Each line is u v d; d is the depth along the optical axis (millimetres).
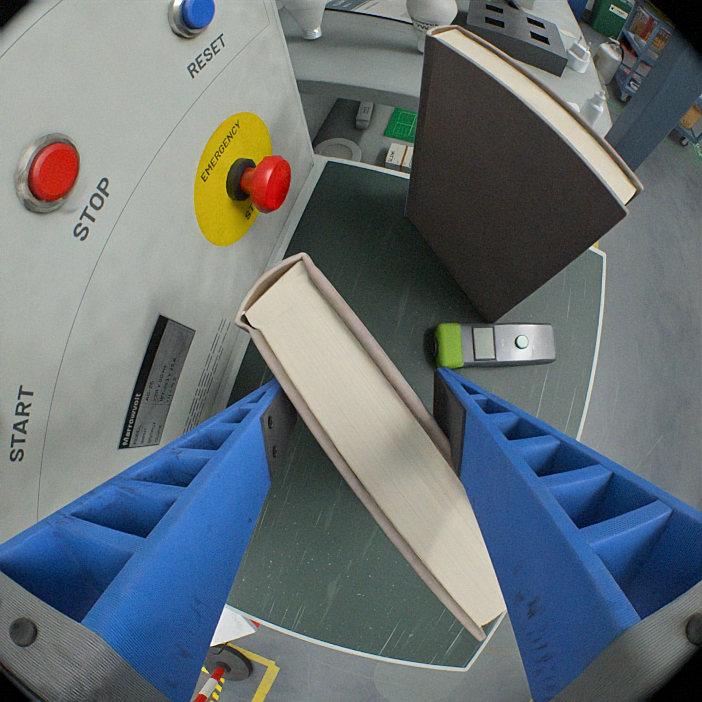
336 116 772
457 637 261
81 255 117
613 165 109
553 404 295
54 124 73
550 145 119
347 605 280
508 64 124
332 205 349
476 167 185
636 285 1165
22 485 102
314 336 109
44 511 116
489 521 61
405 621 271
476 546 92
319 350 107
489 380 306
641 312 1143
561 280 314
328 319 108
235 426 79
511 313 314
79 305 125
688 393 1047
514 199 172
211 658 1013
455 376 108
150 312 181
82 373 138
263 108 204
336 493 301
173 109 129
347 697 972
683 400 1047
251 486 75
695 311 1102
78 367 134
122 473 54
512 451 57
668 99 131
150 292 175
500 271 237
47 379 115
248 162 207
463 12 337
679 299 1125
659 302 1138
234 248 252
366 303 328
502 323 313
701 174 1215
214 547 52
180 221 178
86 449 149
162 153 139
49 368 115
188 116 142
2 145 56
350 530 294
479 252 250
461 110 158
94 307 135
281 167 203
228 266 253
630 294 1162
